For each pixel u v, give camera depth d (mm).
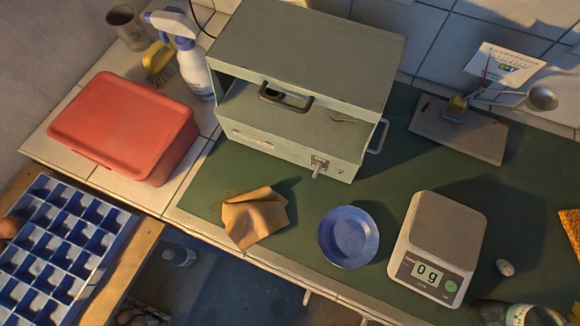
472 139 664
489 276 567
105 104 622
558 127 702
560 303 548
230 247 592
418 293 554
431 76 737
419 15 608
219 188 635
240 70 464
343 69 457
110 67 770
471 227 551
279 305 1296
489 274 568
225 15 846
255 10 507
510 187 638
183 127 601
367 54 469
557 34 531
